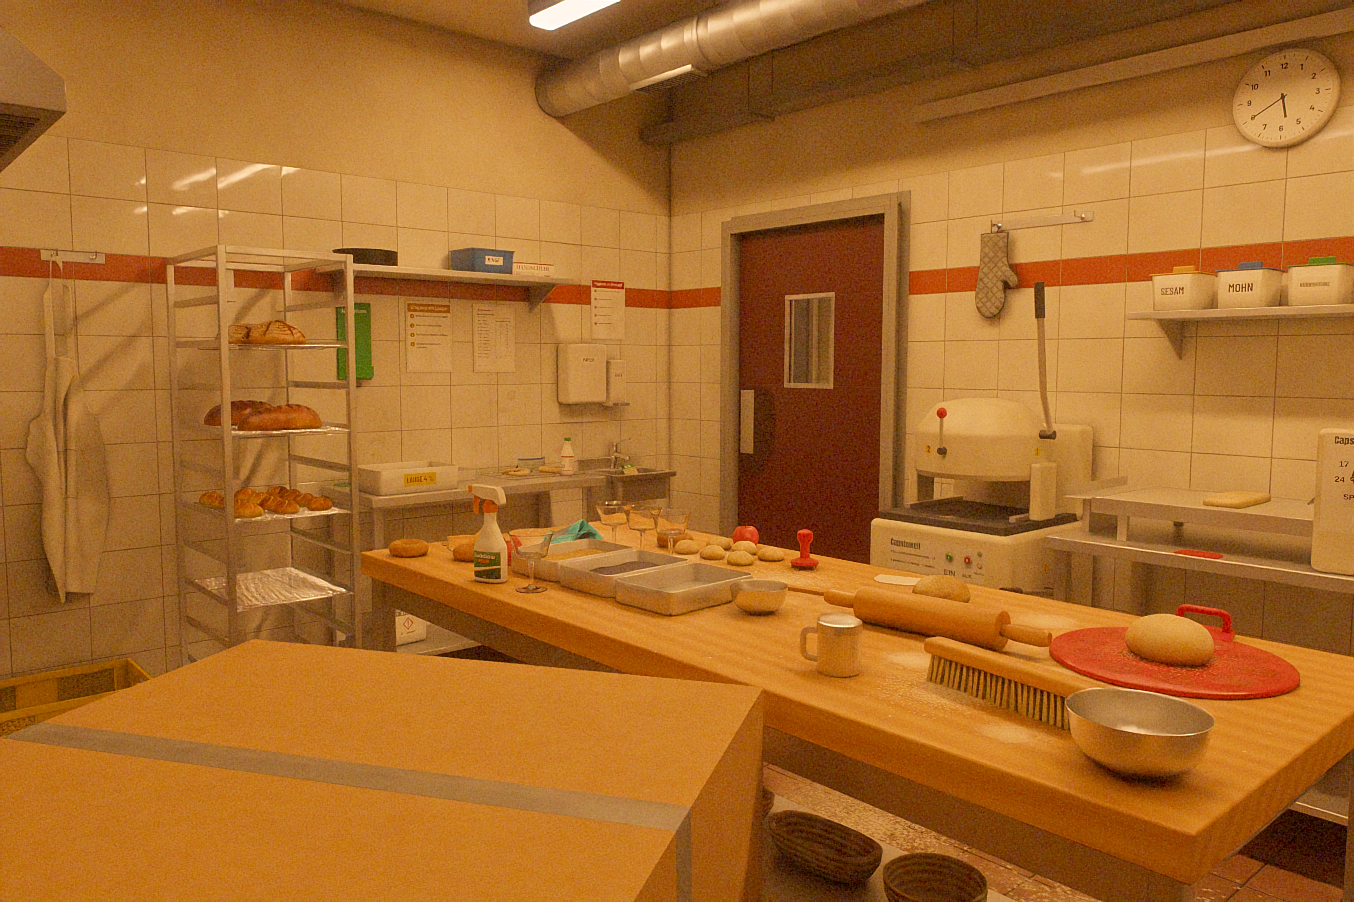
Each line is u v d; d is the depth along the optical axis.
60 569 3.505
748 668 1.653
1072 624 1.936
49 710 3.234
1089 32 3.525
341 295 4.145
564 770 1.192
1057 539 3.131
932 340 4.202
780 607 2.065
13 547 3.499
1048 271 3.799
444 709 1.400
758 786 1.477
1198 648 1.618
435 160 4.475
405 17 4.314
